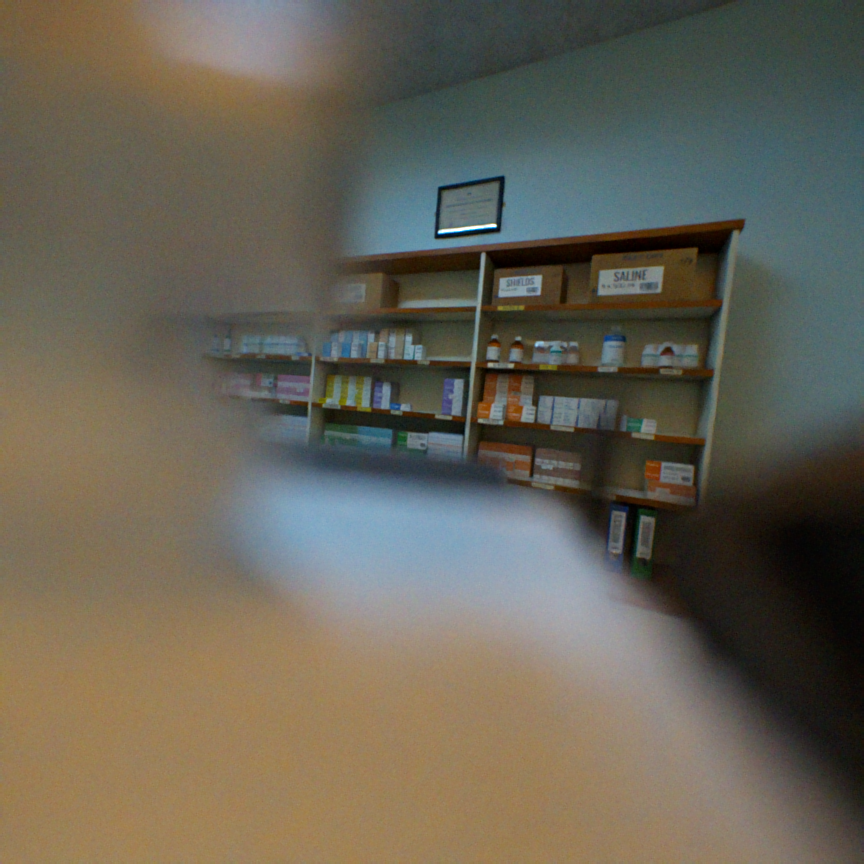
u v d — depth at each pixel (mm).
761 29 1565
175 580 72
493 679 63
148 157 59
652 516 1475
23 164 57
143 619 69
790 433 1521
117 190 60
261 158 60
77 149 57
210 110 58
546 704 59
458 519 138
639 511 1492
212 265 68
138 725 51
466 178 2047
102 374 66
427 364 1885
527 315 1802
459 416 1820
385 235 2245
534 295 1700
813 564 111
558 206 1862
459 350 2031
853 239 1455
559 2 1640
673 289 1494
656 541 121
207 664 61
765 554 122
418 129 2159
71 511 57
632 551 1559
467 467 239
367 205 2294
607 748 53
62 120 55
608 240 1554
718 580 110
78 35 55
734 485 116
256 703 55
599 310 1617
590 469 183
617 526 1523
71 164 57
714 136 1620
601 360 1758
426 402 2107
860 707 89
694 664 109
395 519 133
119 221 62
